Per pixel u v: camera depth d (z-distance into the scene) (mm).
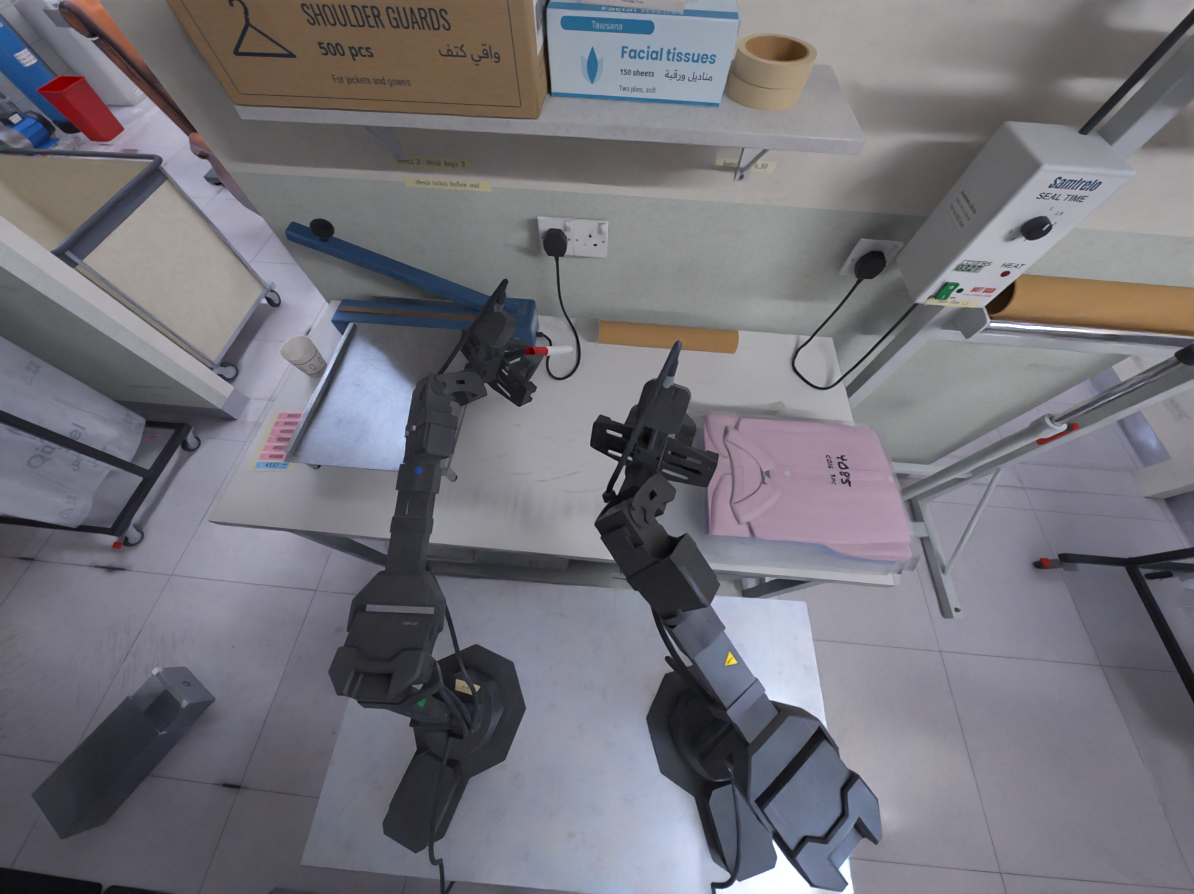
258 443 876
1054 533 1689
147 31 626
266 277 2374
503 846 668
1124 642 1491
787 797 362
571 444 885
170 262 1654
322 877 1167
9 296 1238
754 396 952
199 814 1229
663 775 715
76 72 3170
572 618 837
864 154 693
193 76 676
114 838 1198
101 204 1777
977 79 591
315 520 796
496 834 675
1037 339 858
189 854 1185
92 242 1398
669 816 689
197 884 1154
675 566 349
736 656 383
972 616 1530
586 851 666
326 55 457
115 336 1404
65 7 1509
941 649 1475
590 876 651
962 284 670
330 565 1593
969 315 786
